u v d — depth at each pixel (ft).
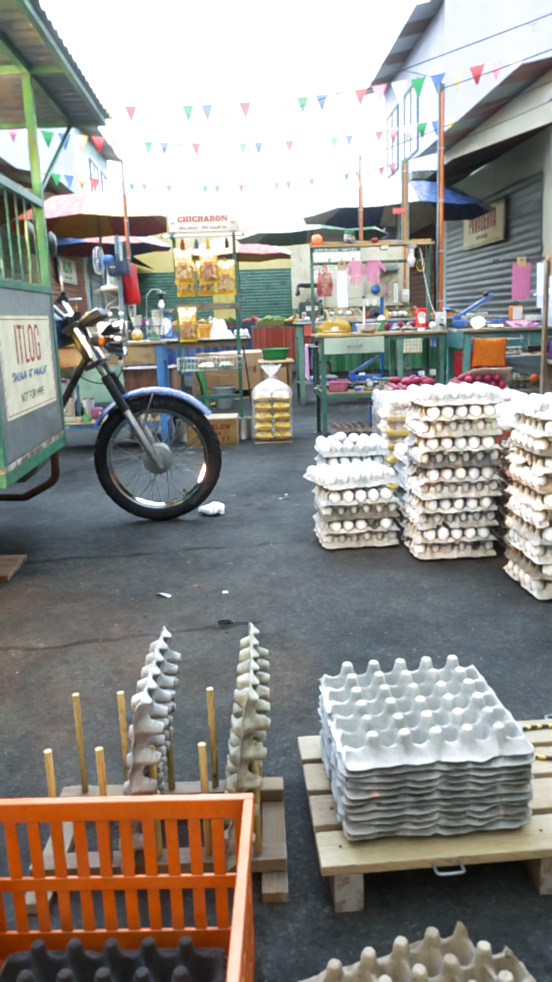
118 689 6.122
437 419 8.630
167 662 4.321
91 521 11.388
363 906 3.747
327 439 11.380
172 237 17.101
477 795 3.783
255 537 10.240
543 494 7.573
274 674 6.281
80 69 9.083
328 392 17.796
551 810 4.065
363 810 3.766
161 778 4.099
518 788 3.823
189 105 27.311
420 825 3.815
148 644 6.958
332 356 31.775
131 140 32.621
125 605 7.942
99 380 24.230
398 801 3.760
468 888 3.875
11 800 3.364
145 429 11.255
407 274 25.611
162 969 3.265
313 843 4.249
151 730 3.680
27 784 4.895
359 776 3.715
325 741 4.365
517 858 3.750
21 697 6.049
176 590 8.330
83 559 9.555
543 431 7.280
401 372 24.852
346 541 9.536
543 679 6.029
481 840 3.822
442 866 3.732
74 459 16.717
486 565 8.774
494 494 8.871
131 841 3.376
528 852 3.748
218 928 3.465
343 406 24.655
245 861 2.932
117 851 4.021
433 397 8.624
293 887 3.926
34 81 9.042
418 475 9.442
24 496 10.583
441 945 3.408
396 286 25.578
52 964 3.279
